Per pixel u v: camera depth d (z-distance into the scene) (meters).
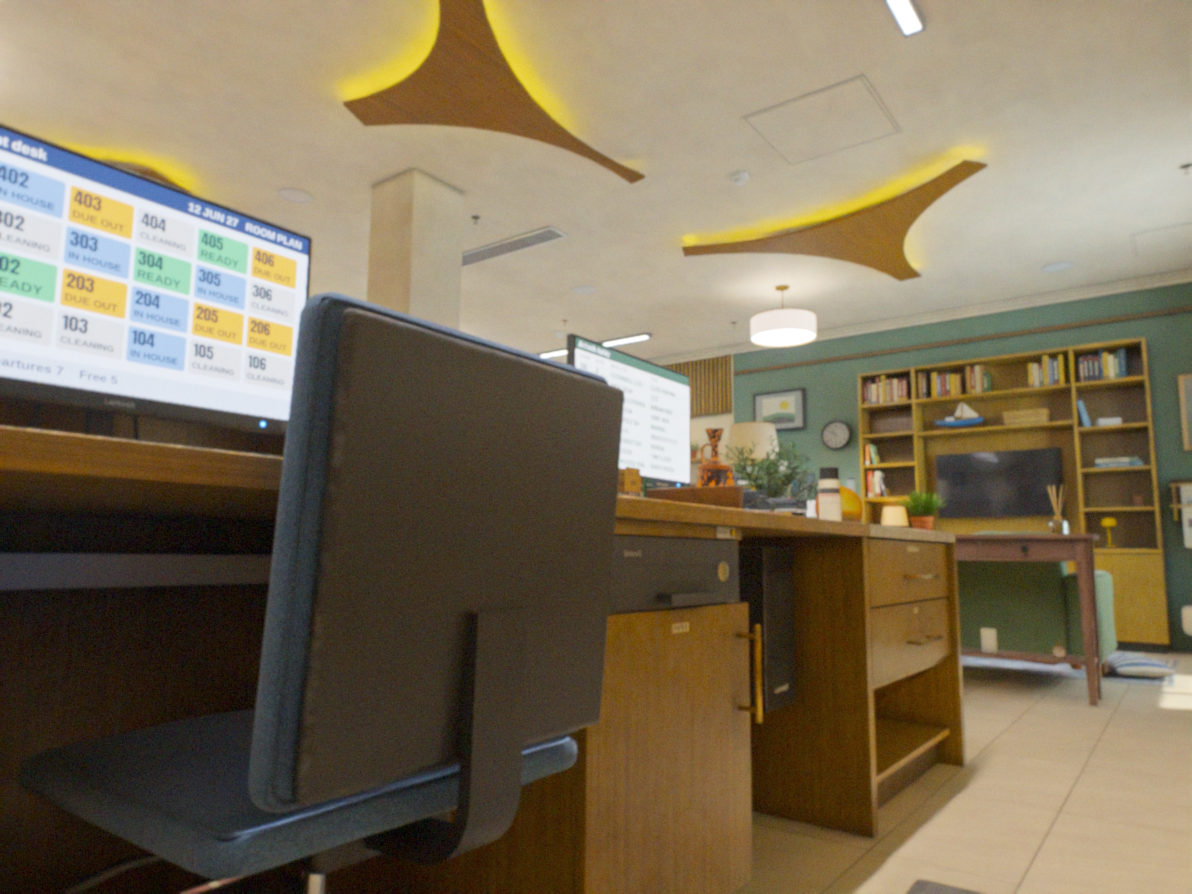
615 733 1.125
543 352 8.891
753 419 8.307
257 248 1.211
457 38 3.350
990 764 2.644
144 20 3.407
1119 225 5.386
